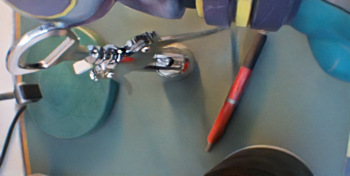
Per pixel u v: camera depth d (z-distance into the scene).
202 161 0.291
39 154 0.402
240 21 0.130
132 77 0.323
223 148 0.281
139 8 0.138
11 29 0.421
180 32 0.295
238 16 0.125
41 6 0.132
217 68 0.280
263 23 0.125
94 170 0.355
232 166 0.205
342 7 0.098
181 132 0.300
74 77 0.330
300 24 0.127
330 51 0.144
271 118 0.259
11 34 0.421
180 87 0.298
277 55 0.254
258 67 0.262
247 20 0.128
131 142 0.328
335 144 0.235
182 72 0.280
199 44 0.286
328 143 0.238
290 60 0.250
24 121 0.416
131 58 0.216
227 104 0.264
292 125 0.251
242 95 0.270
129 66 0.221
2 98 0.321
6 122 0.436
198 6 0.127
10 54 0.140
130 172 0.331
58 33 0.144
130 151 0.329
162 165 0.311
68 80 0.332
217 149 0.283
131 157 0.329
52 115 0.353
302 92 0.246
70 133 0.346
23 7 0.136
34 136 0.404
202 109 0.288
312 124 0.244
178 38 0.232
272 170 0.198
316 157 0.243
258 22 0.125
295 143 0.251
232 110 0.265
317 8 0.108
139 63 0.227
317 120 0.242
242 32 0.267
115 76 0.237
